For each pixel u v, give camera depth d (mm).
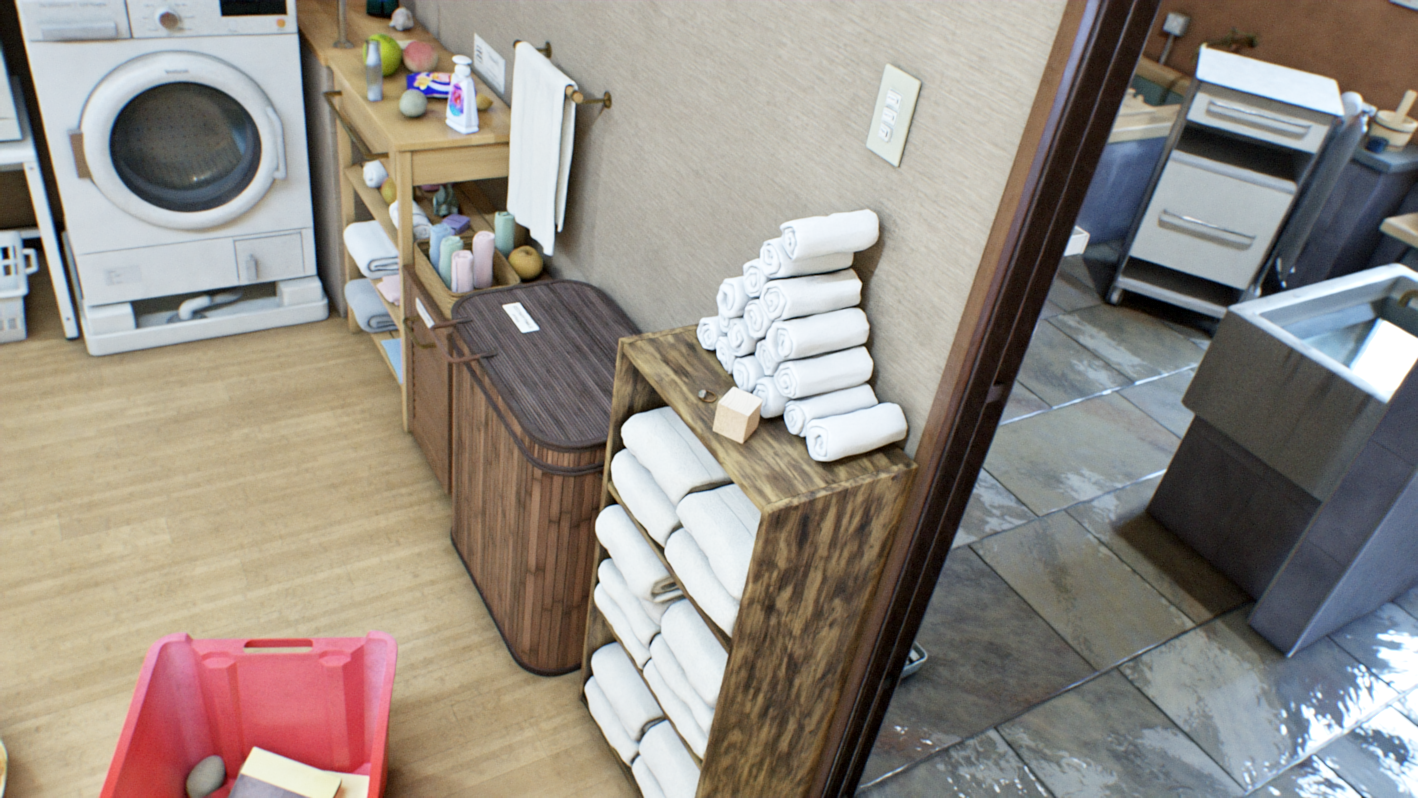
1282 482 2597
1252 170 3586
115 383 2786
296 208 2955
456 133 2391
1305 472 2500
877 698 1911
